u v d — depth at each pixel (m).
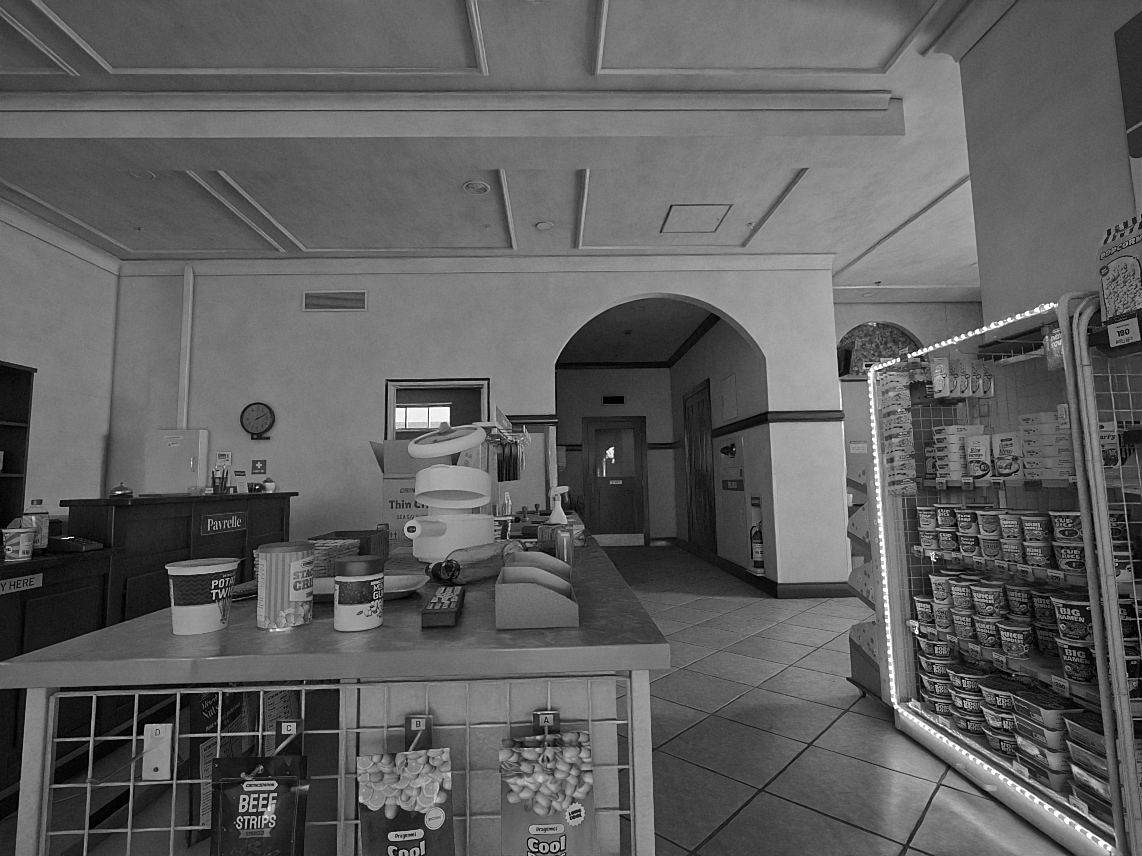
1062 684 1.646
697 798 1.899
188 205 4.120
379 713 0.670
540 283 5.234
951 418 2.499
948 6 2.500
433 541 1.326
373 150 3.125
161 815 0.754
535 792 0.581
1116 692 1.423
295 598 0.759
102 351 4.940
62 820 1.845
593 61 2.774
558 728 0.652
